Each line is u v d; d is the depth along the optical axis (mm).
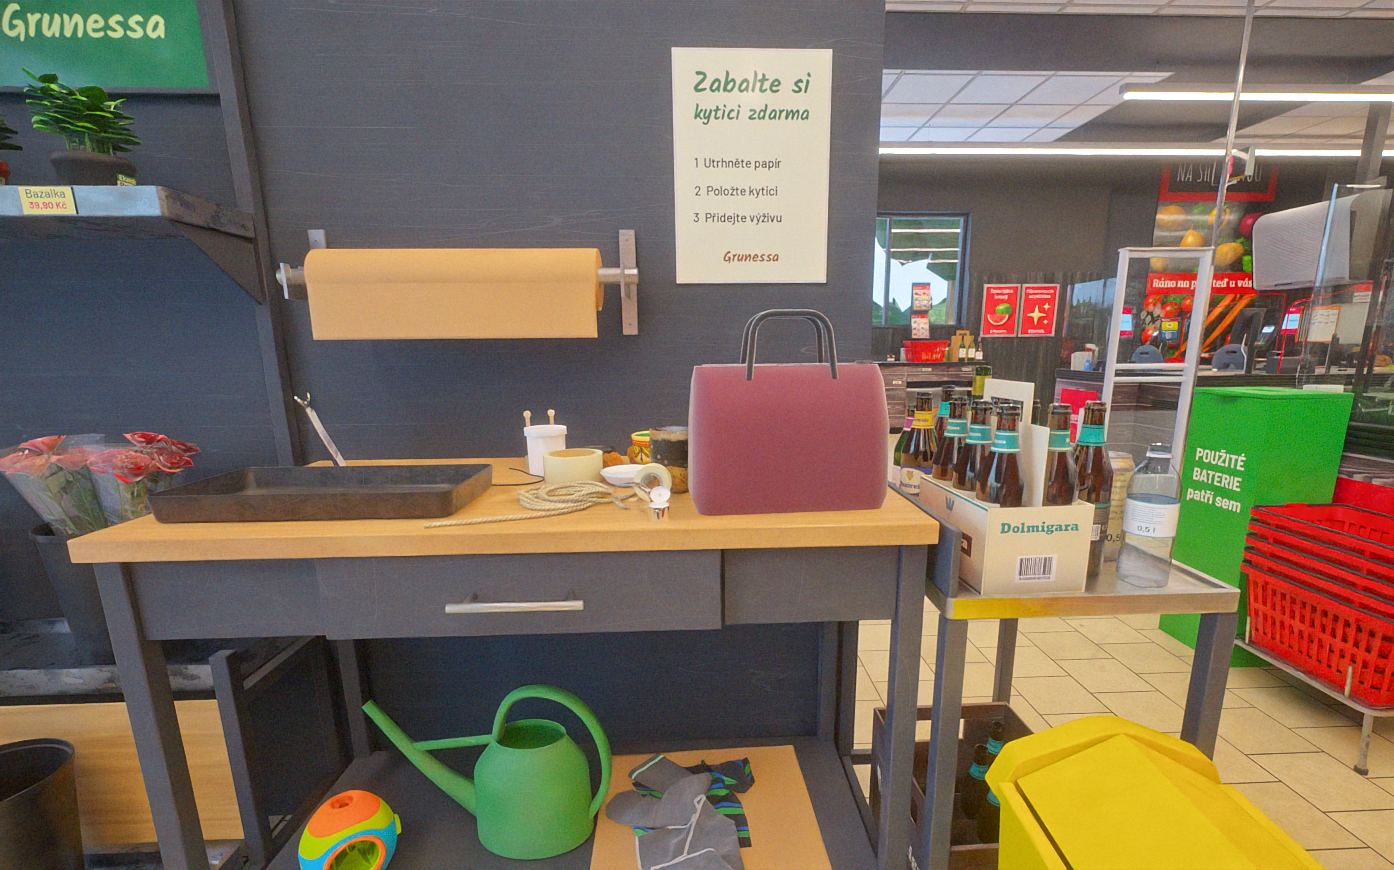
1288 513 1907
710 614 836
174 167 1167
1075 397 5606
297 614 829
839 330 1286
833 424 838
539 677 1421
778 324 1278
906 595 852
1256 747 1683
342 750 1416
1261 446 1936
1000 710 1388
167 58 1109
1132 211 7795
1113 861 630
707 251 1233
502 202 1206
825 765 1354
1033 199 7407
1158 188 7751
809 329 1283
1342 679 1671
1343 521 1912
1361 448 1901
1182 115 5773
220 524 829
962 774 1418
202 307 1222
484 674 1413
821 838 1155
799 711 1469
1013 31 4182
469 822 1201
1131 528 869
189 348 1237
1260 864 577
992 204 7398
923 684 2006
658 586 825
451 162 1187
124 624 811
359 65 1146
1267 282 5860
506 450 1308
